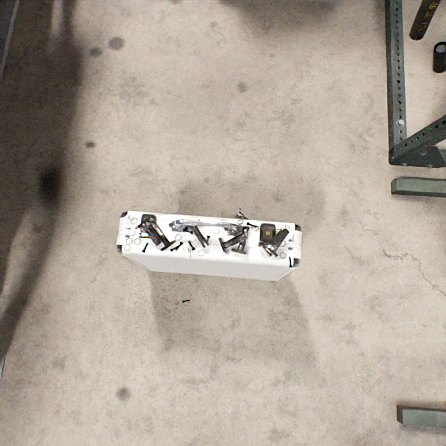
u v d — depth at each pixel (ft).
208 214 4.149
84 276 4.005
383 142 4.328
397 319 3.897
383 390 3.748
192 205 4.172
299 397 3.736
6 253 4.062
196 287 3.975
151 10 4.729
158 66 4.554
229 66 4.551
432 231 4.098
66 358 3.824
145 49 4.606
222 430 3.673
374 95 4.459
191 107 4.433
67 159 4.296
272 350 3.834
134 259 3.161
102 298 3.954
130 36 4.647
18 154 4.311
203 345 3.847
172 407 3.720
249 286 3.976
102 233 4.106
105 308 3.931
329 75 4.520
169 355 3.827
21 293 3.968
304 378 3.775
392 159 4.282
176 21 4.692
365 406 3.716
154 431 3.673
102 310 3.927
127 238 2.851
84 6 4.745
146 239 2.849
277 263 2.814
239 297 3.951
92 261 4.040
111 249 4.067
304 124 4.381
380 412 3.704
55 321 3.904
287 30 4.658
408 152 3.950
